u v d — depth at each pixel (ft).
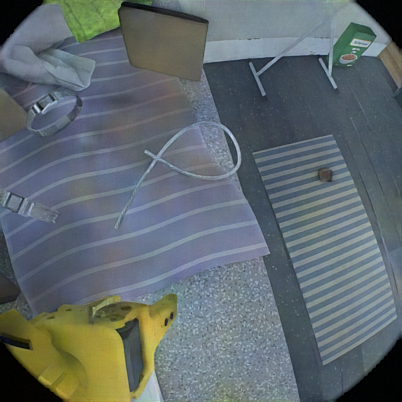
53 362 0.236
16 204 0.683
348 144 4.626
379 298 3.794
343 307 3.699
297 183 4.227
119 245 0.835
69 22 1.051
